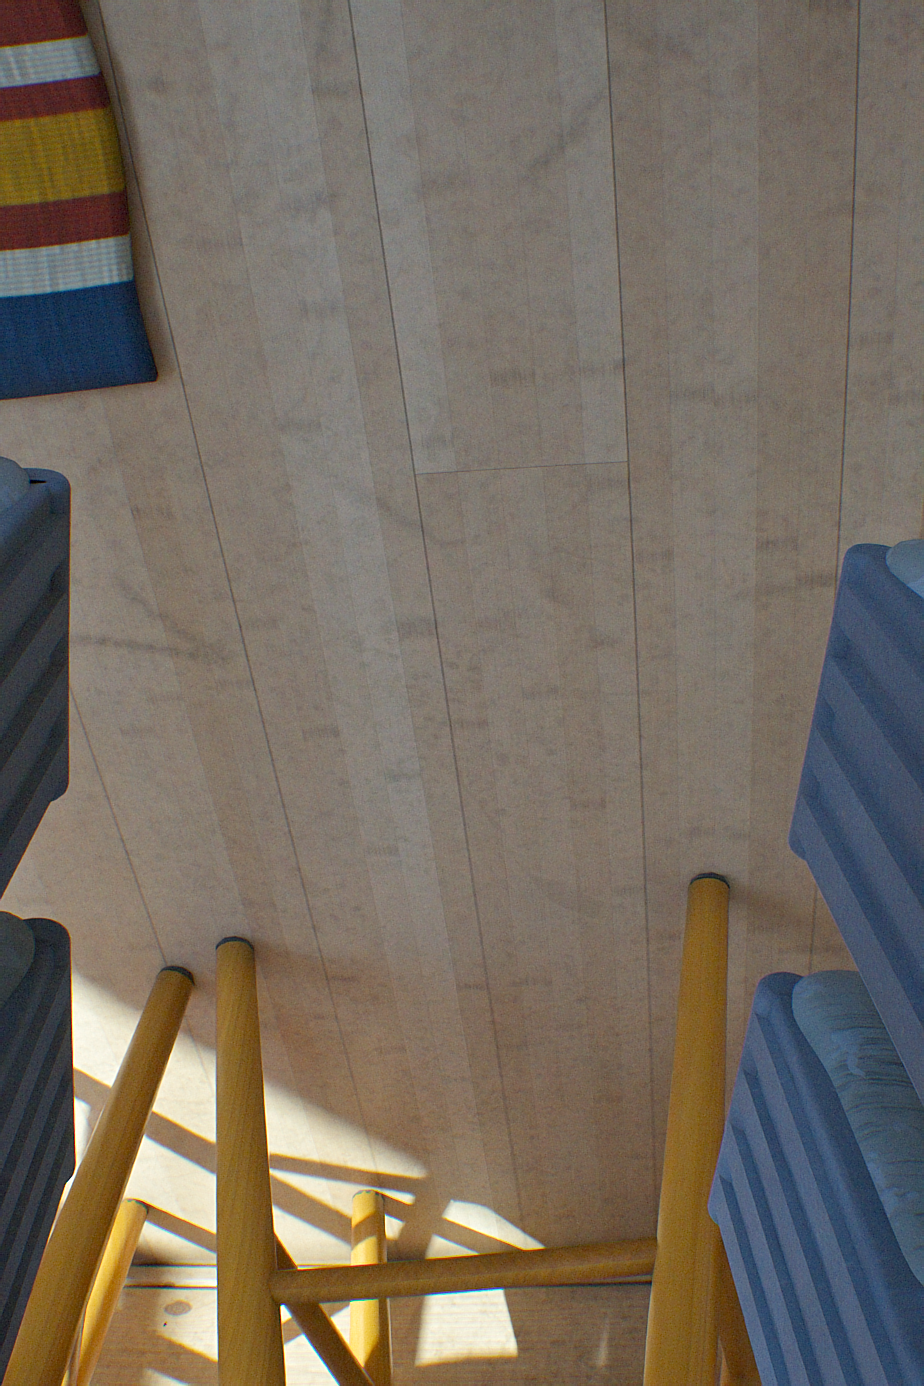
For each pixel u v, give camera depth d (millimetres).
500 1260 749
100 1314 1025
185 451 704
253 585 751
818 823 93
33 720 84
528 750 815
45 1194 98
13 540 79
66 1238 808
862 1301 78
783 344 661
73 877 889
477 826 852
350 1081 1007
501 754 817
